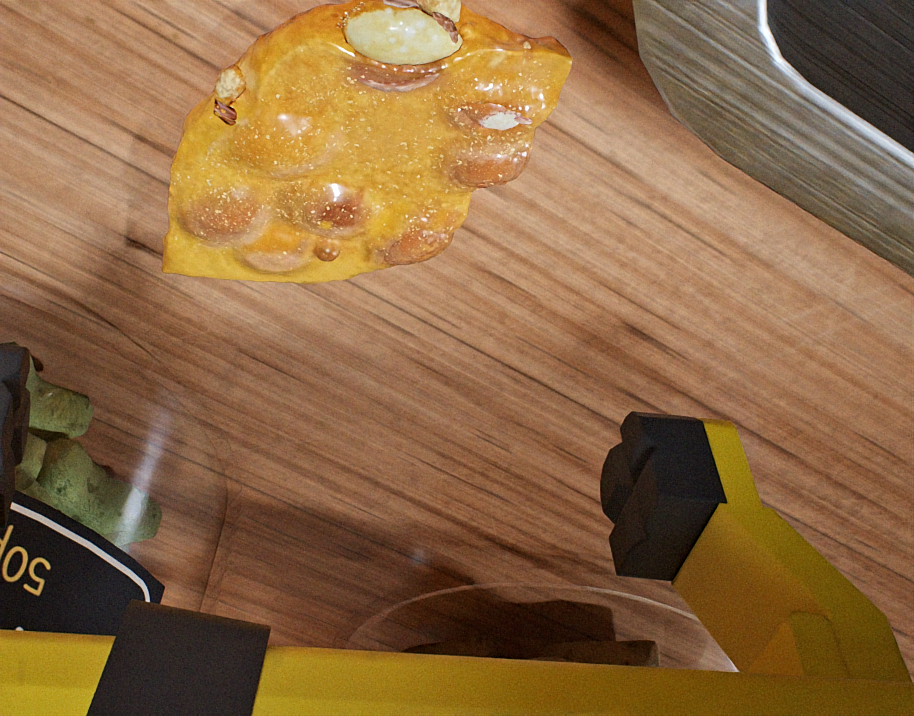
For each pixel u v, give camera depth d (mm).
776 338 238
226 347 257
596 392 256
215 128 203
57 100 210
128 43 199
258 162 203
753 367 245
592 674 121
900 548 289
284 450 284
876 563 295
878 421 254
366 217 212
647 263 226
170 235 224
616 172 210
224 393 269
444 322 244
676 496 153
